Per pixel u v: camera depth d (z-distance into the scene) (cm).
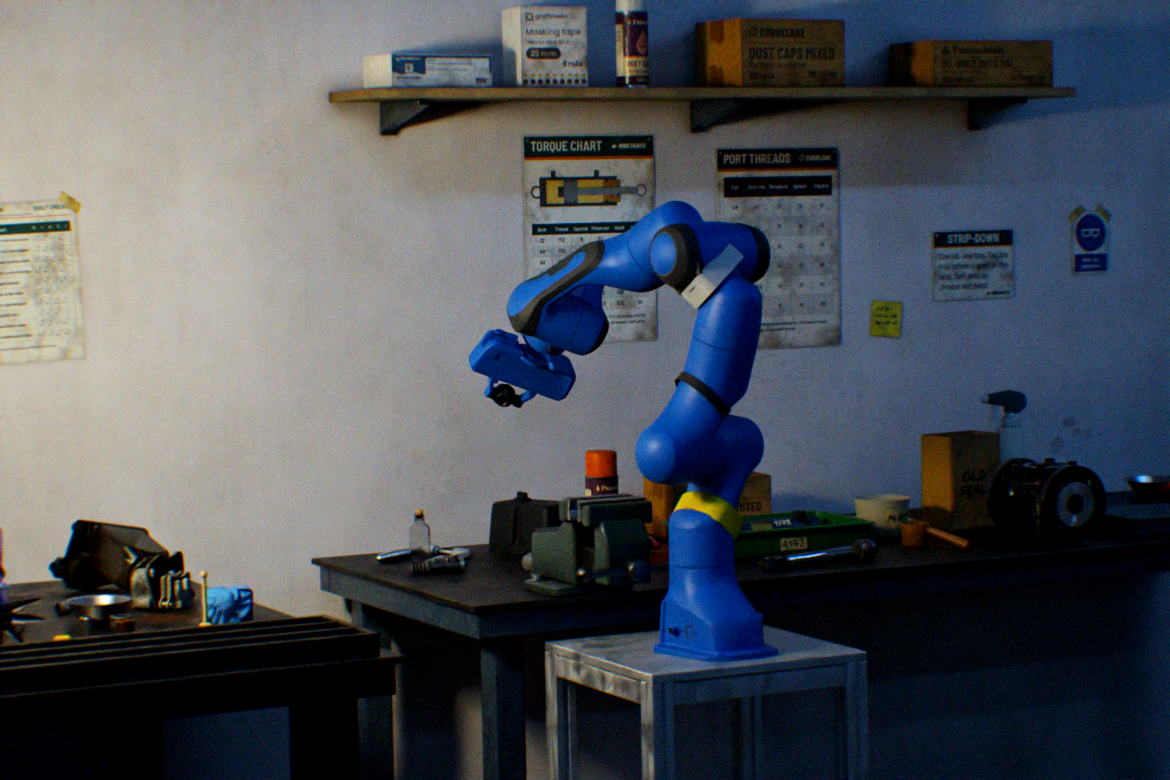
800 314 601.9
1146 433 646.6
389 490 560.6
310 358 551.3
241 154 542.5
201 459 542.1
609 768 586.9
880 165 609.4
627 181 581.0
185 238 538.2
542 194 572.2
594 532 483.6
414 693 565.5
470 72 544.4
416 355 561.6
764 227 596.6
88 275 529.9
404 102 544.1
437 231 562.3
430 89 535.9
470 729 571.7
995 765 632.2
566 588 490.4
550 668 483.2
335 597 556.5
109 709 412.5
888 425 614.1
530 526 545.3
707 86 579.8
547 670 483.7
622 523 482.9
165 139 535.3
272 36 544.0
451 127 562.4
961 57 593.6
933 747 624.2
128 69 531.2
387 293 558.0
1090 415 639.0
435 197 561.7
